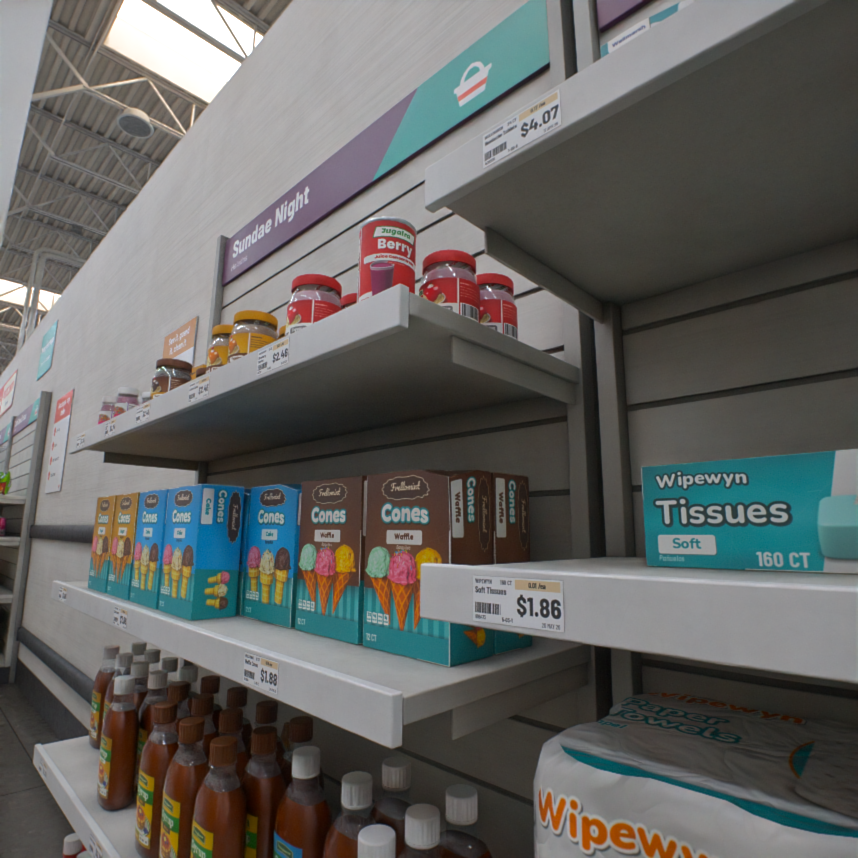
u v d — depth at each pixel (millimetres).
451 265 643
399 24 1216
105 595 1005
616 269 593
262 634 657
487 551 565
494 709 498
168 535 842
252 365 647
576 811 325
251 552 796
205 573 764
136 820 788
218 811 638
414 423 930
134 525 960
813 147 396
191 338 1822
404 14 1208
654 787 312
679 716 426
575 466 676
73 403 3010
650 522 442
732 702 537
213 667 611
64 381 3280
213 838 631
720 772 323
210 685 966
